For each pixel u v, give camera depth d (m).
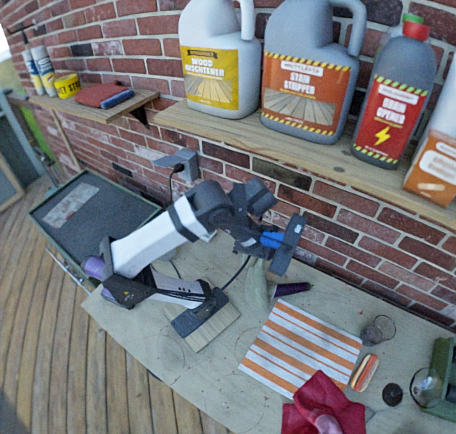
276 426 0.530
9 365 1.311
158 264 0.910
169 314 0.765
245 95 0.499
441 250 0.567
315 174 0.683
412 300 0.747
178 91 0.769
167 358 0.675
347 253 0.801
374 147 0.381
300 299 0.787
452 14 0.259
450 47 0.301
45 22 0.897
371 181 0.378
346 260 0.832
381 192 0.369
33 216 1.156
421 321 0.676
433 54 0.247
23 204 2.510
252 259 0.645
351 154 0.433
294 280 0.837
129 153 1.226
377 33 0.369
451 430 0.410
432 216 0.332
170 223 0.412
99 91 0.793
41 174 2.873
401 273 0.705
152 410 1.201
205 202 0.404
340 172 0.397
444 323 0.701
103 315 0.771
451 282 0.594
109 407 1.199
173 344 0.705
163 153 1.058
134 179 1.397
